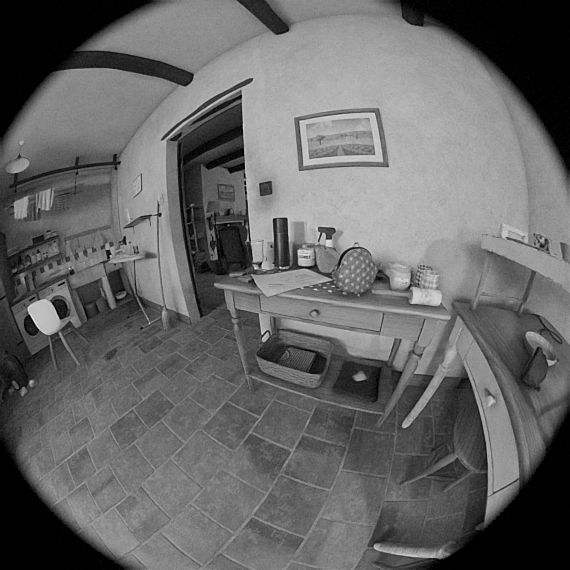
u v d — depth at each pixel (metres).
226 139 2.250
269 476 0.542
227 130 2.130
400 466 0.449
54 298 1.293
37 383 0.522
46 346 1.113
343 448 0.642
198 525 0.250
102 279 2.189
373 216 0.741
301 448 0.680
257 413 0.905
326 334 1.104
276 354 1.110
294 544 0.198
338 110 0.568
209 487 0.459
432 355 0.788
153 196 1.493
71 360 1.062
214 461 0.602
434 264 0.661
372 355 0.995
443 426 0.538
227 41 0.395
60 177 1.067
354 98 0.506
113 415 0.704
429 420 0.620
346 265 0.514
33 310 0.615
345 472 0.515
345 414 0.837
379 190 0.679
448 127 0.337
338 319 0.580
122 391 0.924
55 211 1.258
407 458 0.474
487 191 0.359
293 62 0.486
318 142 0.705
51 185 0.981
